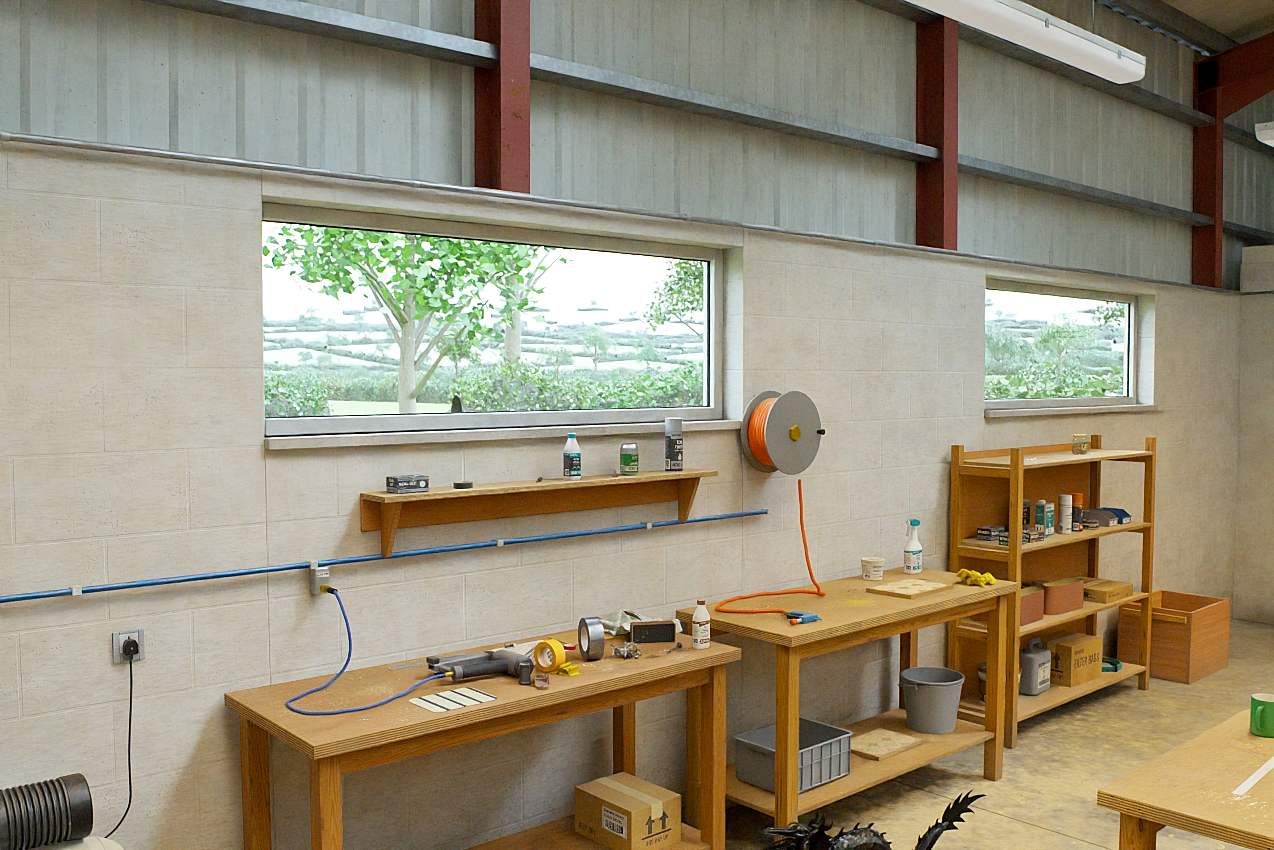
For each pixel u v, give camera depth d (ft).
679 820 12.161
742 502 14.911
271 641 10.657
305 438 10.711
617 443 13.433
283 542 10.704
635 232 13.493
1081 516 19.029
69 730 9.463
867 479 16.679
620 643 12.282
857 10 17.146
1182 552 24.309
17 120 9.577
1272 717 9.040
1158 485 23.349
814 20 16.428
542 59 12.689
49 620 9.332
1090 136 22.170
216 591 10.286
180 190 9.926
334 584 11.073
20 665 9.189
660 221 13.753
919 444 17.525
